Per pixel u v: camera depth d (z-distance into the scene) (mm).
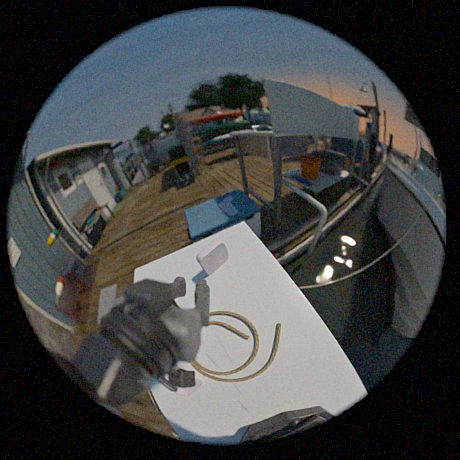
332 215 1176
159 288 86
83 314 684
